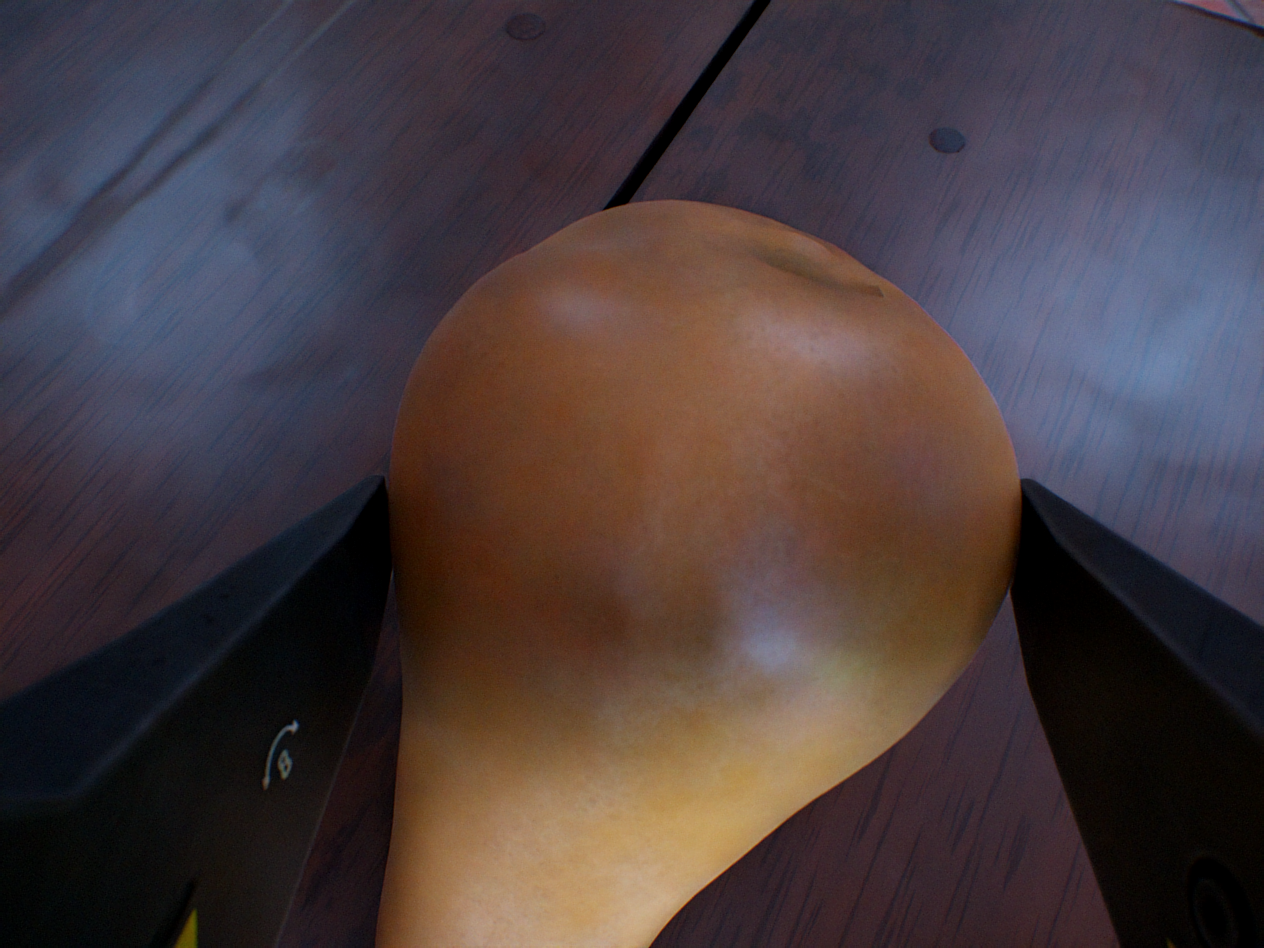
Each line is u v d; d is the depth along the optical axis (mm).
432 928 134
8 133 279
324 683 110
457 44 296
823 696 100
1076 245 261
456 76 290
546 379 99
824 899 187
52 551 220
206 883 92
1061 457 231
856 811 194
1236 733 82
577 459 96
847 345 100
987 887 188
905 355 103
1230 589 216
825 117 282
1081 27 300
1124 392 240
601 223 120
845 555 96
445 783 123
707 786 106
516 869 122
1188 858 89
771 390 96
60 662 208
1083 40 297
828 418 96
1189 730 88
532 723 108
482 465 101
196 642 93
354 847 191
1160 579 100
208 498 226
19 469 229
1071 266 258
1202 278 256
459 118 282
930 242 261
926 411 101
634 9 304
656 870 119
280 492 227
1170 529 223
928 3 305
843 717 102
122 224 263
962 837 192
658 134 280
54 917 74
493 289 109
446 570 106
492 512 101
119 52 294
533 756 111
